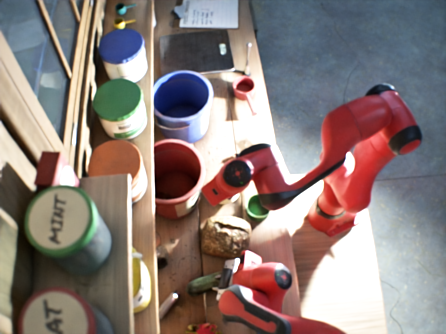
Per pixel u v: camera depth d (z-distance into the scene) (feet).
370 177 4.362
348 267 5.362
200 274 4.861
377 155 4.152
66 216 2.284
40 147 2.829
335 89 9.726
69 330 2.005
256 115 5.829
